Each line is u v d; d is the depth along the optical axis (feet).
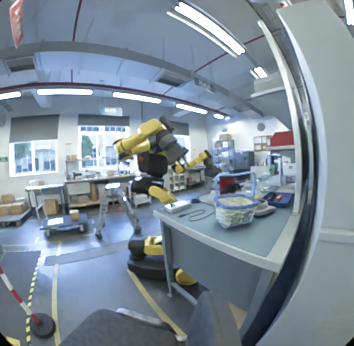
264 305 1.941
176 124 18.076
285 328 0.613
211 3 3.456
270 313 1.636
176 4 2.539
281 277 2.652
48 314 1.140
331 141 0.654
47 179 9.247
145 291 2.932
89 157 11.032
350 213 0.508
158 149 3.139
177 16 2.988
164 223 2.664
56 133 9.677
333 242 0.567
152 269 3.324
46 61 3.133
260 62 7.675
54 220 5.809
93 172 11.036
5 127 6.073
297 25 0.558
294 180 3.935
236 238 1.512
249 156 14.937
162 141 2.162
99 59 4.392
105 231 6.593
